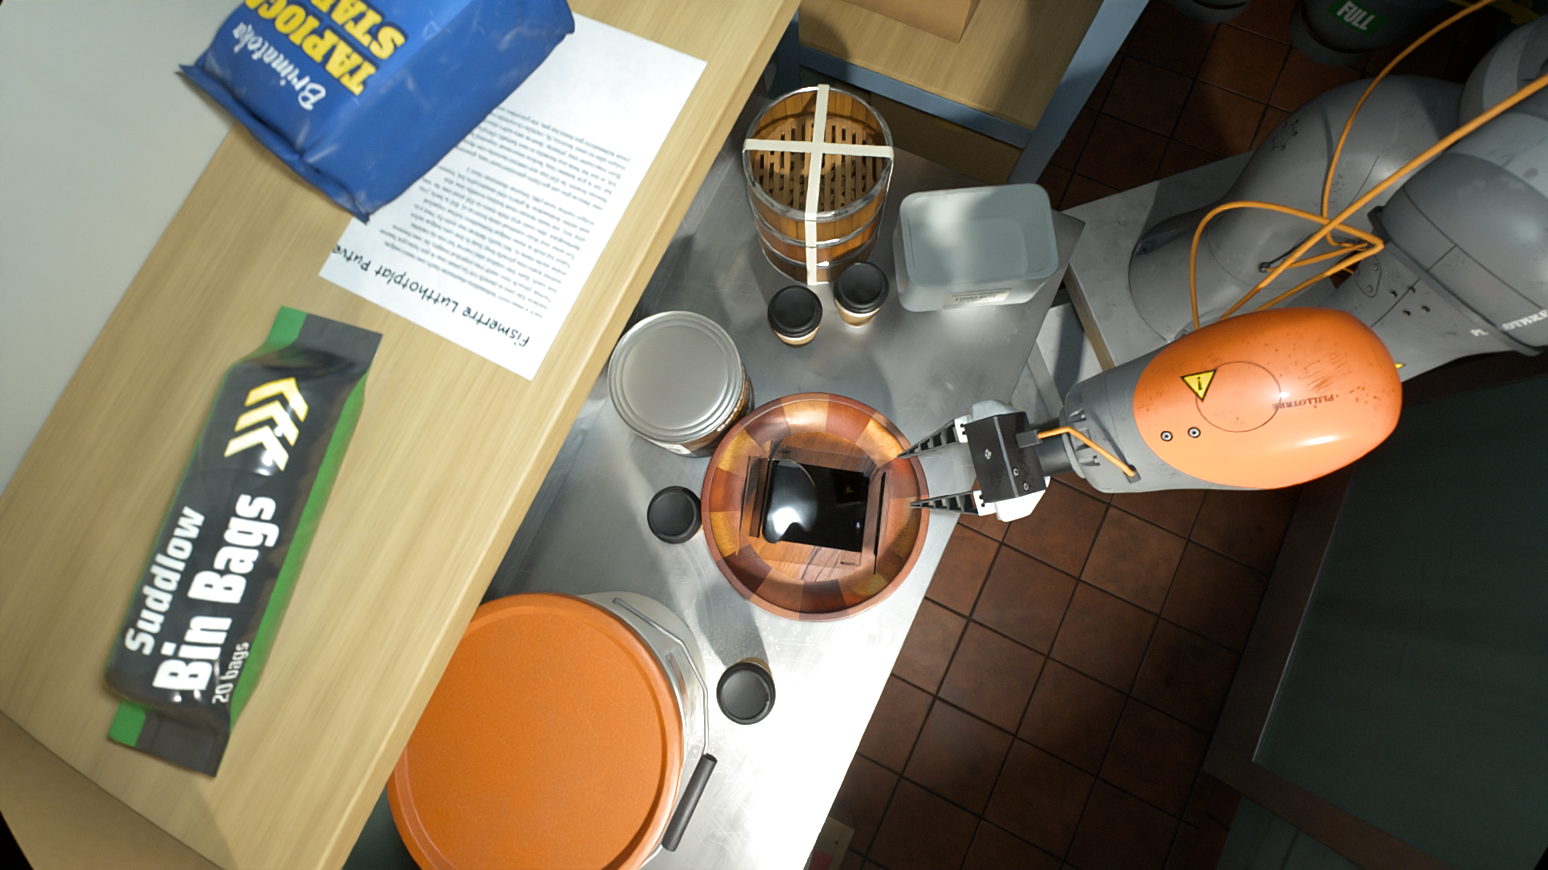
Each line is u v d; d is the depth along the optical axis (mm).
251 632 259
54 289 300
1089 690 1600
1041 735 1588
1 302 283
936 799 1578
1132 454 500
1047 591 1648
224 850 274
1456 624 1121
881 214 850
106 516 306
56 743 287
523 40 305
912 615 824
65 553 304
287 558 268
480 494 295
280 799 276
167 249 330
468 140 328
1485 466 1200
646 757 575
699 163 324
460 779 582
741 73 326
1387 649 1228
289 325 290
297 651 288
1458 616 1124
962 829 1562
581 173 320
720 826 794
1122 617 1624
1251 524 1644
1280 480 464
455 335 309
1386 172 664
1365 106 672
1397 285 446
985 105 879
